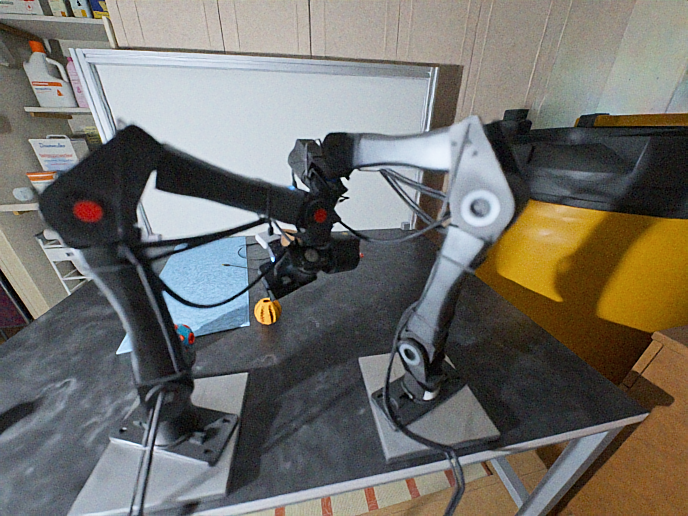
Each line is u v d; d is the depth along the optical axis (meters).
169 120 0.998
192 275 0.892
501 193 0.252
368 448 0.407
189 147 1.051
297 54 1.083
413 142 0.310
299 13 1.027
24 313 1.397
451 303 0.370
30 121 1.312
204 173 0.276
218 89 0.982
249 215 1.219
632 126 0.862
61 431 0.421
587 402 0.479
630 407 0.470
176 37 0.984
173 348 0.313
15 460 0.381
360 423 0.442
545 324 0.921
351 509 0.857
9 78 1.220
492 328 0.666
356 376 0.529
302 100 1.049
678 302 0.752
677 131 0.743
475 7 1.138
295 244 0.419
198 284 0.839
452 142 0.267
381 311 0.727
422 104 1.136
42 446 0.400
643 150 0.640
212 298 0.769
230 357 0.570
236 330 0.650
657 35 1.357
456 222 0.293
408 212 1.361
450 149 0.273
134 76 0.920
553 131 0.896
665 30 1.354
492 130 0.299
